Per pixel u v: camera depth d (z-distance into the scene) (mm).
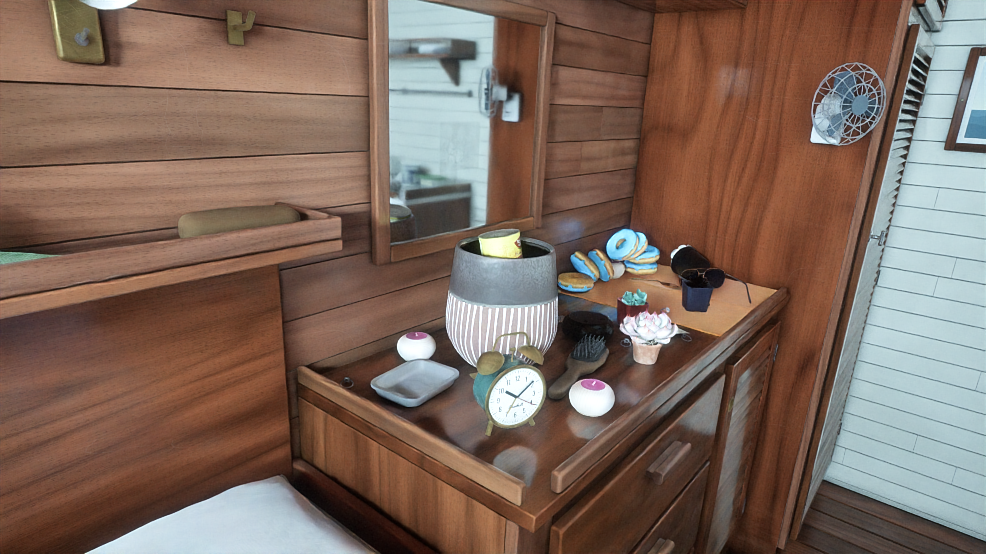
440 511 801
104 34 668
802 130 1489
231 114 801
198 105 765
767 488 1737
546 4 1280
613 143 1652
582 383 930
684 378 1016
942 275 1881
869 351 2057
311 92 887
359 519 891
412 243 1095
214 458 874
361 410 873
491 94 1188
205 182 794
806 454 1656
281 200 888
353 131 962
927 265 1901
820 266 1526
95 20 645
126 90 698
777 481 1714
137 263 604
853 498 2144
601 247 1735
